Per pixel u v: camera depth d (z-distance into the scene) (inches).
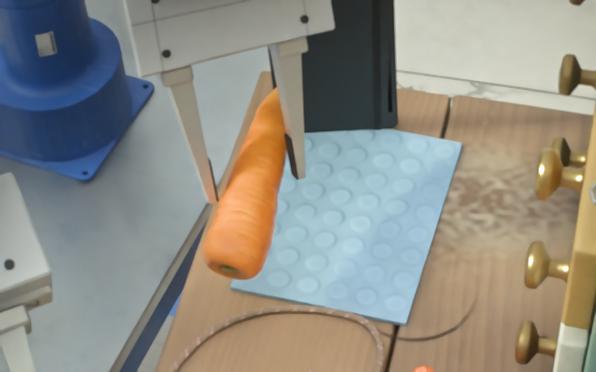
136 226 48.00
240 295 42.04
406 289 41.86
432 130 45.55
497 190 44.14
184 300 41.97
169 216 48.22
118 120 49.55
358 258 42.51
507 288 42.07
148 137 50.23
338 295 41.77
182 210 48.35
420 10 93.80
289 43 37.82
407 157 44.68
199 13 35.88
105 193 48.83
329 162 44.60
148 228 47.94
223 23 36.22
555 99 89.17
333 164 44.55
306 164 44.57
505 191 44.12
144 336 46.85
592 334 31.35
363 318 41.28
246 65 52.14
